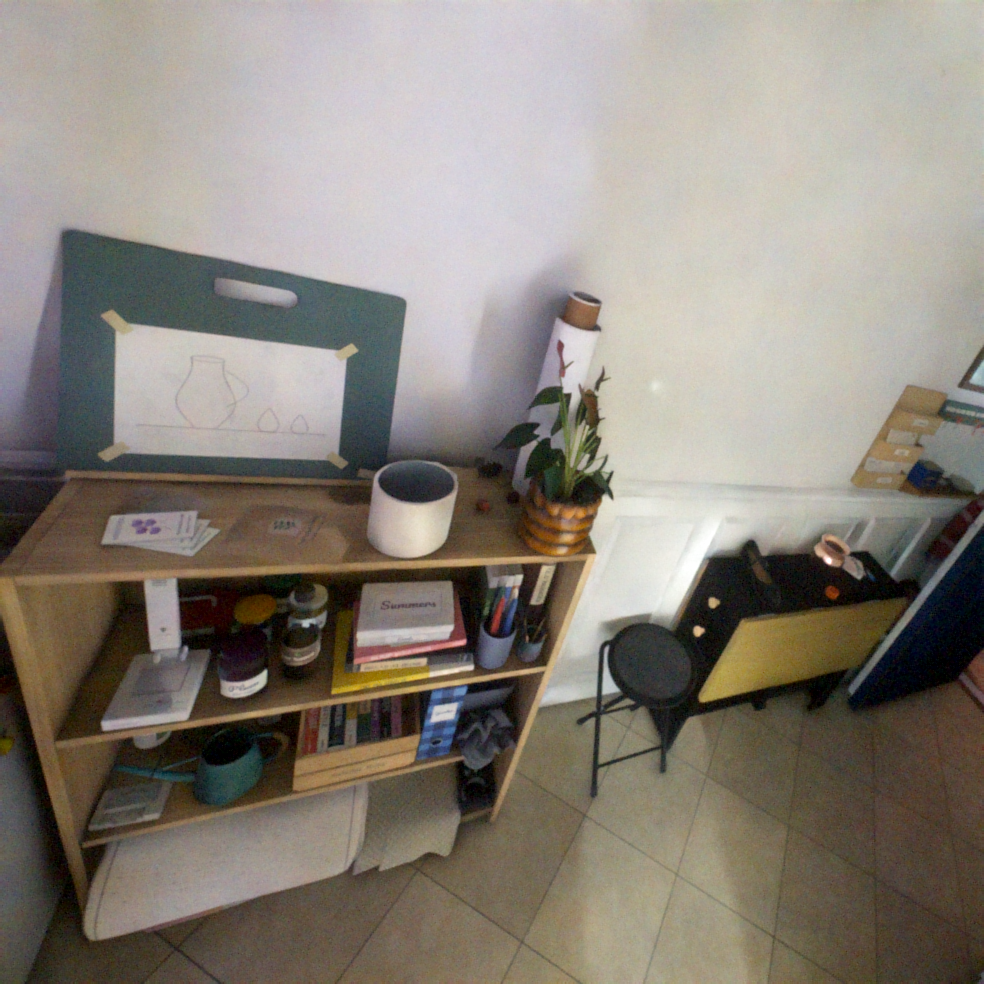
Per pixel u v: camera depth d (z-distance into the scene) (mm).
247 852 1067
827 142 1182
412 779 1462
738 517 1791
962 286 1638
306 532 870
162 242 805
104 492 811
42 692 765
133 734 867
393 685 1075
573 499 1064
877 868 1832
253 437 915
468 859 1440
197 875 1022
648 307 1217
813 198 1244
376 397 998
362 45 781
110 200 757
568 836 1573
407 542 893
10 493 896
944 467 2212
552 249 1055
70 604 815
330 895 1283
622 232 1096
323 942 1213
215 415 882
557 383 1059
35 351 811
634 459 1453
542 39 866
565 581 1192
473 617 1281
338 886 1301
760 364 1459
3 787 869
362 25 769
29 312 785
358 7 757
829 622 1850
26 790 938
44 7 644
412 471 961
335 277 925
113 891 960
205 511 847
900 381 1767
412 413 1117
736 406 1508
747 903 1595
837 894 1711
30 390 834
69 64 676
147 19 683
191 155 767
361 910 1280
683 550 1753
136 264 794
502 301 1069
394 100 830
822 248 1334
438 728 1221
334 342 944
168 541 776
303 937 1208
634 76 951
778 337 1433
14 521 913
